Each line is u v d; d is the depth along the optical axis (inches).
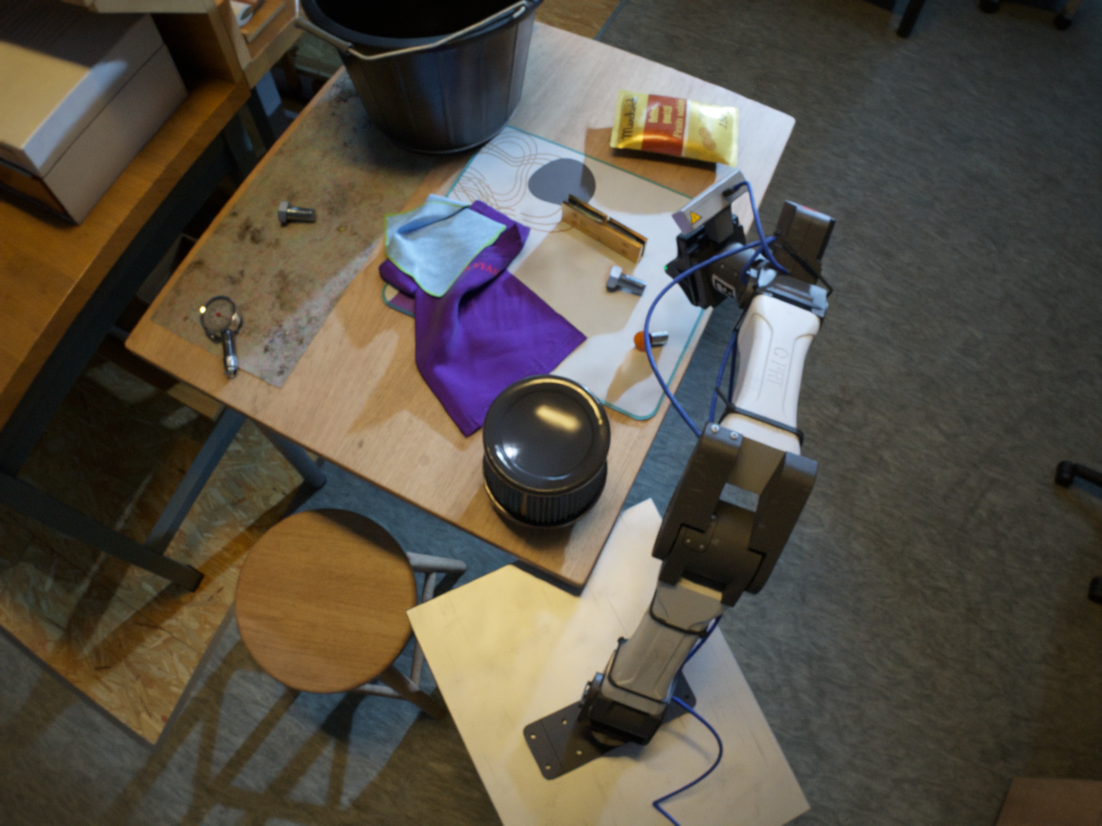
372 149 44.06
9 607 61.54
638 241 40.33
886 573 64.28
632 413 38.04
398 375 38.76
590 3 89.58
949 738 58.74
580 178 43.25
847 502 66.66
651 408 38.15
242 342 39.33
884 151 81.80
